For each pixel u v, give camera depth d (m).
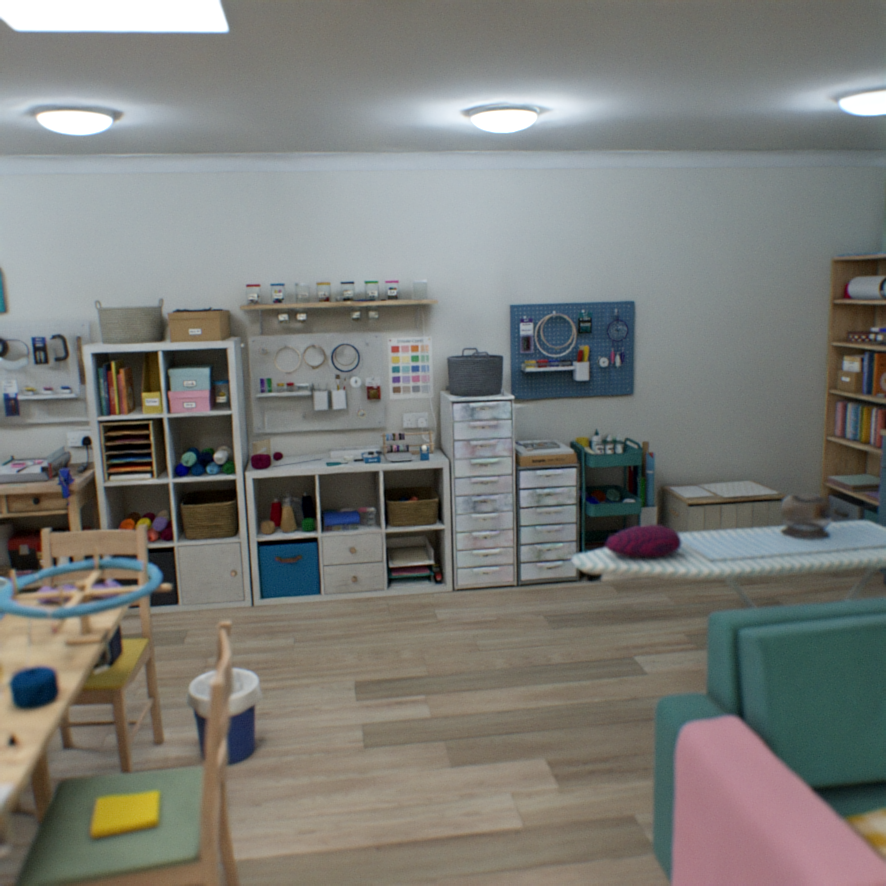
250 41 2.563
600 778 2.972
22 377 4.700
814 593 4.652
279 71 2.925
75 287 4.686
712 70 3.076
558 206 4.982
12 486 4.268
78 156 4.508
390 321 4.956
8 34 2.419
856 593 2.674
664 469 5.344
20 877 1.868
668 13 2.405
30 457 4.801
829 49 2.828
